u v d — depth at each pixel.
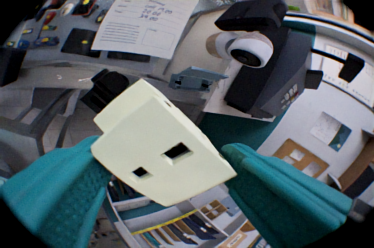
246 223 0.703
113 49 0.134
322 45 0.514
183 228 0.675
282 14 0.085
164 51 0.186
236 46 0.149
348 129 0.475
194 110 1.725
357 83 0.325
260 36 0.129
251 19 0.117
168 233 0.587
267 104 0.295
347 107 0.482
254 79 0.295
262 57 0.145
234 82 0.343
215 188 1.457
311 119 0.800
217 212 1.030
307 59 0.192
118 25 0.105
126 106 0.050
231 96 0.352
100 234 1.682
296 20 0.500
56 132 0.731
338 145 0.549
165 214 0.855
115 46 0.132
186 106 1.589
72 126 0.840
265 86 0.279
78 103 0.779
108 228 2.209
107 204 0.706
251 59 0.167
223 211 0.966
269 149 1.112
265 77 0.271
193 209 0.817
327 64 0.562
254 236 0.633
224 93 0.365
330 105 0.636
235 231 0.569
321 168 0.640
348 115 0.478
